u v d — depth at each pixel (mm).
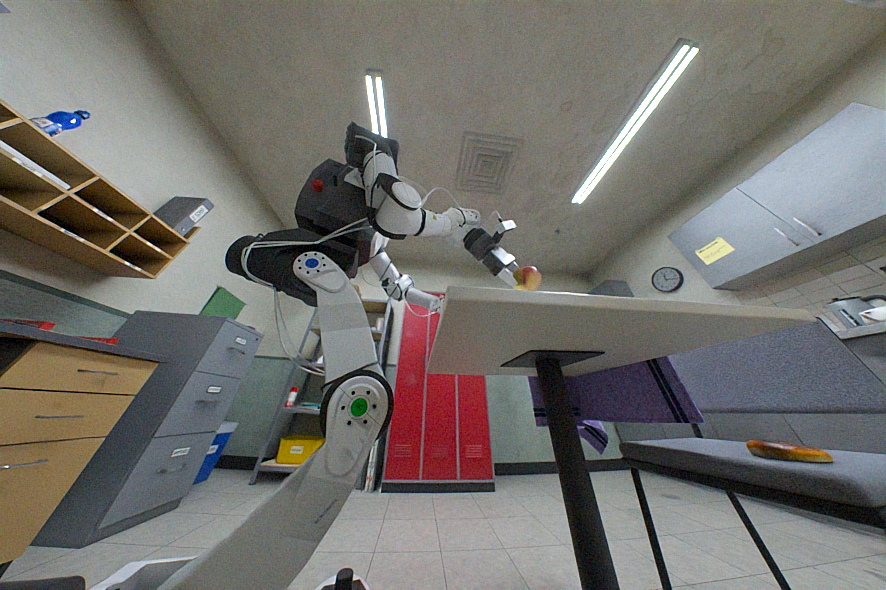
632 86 1365
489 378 2328
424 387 1860
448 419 1692
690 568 711
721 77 1286
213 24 1151
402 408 1705
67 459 661
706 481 428
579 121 1568
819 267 1249
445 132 1678
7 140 735
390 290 905
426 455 1538
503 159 1853
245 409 1916
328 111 1554
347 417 342
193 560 278
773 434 1103
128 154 1139
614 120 1547
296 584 638
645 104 1376
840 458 359
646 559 767
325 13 1128
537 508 1213
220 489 1280
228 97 1464
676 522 1014
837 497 282
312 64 1319
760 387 565
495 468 1859
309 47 1249
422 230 514
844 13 1010
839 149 1053
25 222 744
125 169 1134
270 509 283
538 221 2465
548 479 1722
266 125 1631
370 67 1335
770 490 345
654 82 1301
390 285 894
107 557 668
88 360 707
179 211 1302
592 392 806
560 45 1219
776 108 1401
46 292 898
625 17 1103
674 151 1711
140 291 1250
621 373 699
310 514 286
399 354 1959
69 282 965
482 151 1787
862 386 418
